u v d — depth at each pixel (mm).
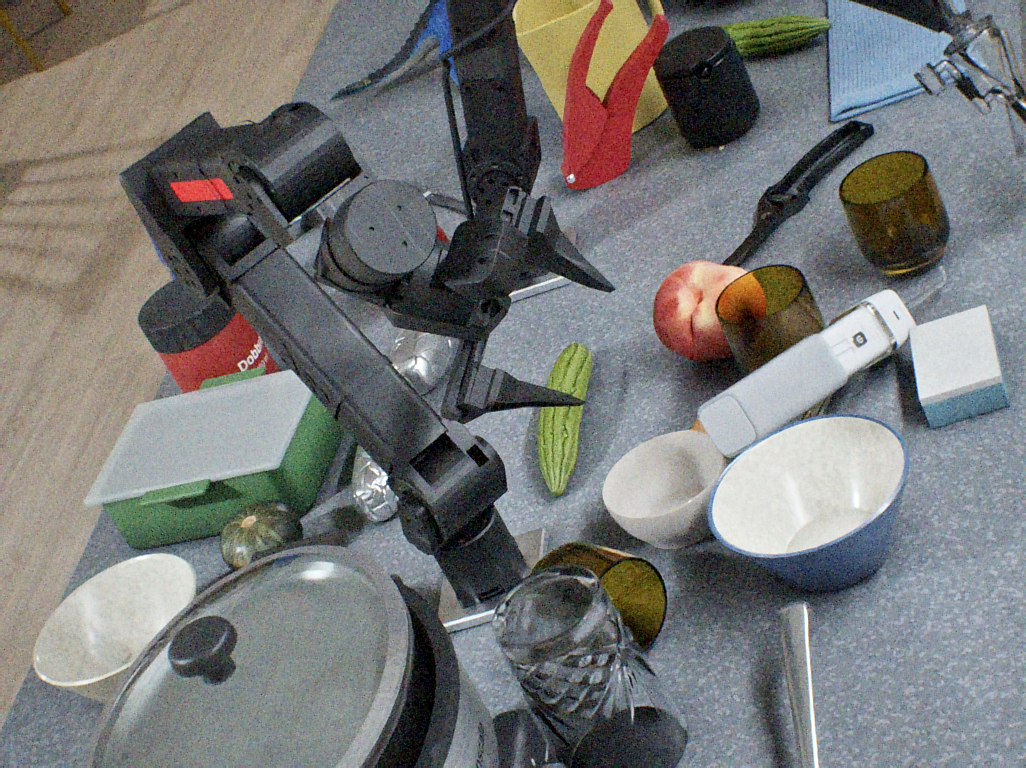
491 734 1417
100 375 4434
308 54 5330
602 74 2202
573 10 2289
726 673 1547
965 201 1895
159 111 5442
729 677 1542
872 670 1489
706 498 1644
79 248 4981
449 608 1724
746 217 2025
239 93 5317
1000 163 1919
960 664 1458
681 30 2393
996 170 1913
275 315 1667
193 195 1604
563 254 1522
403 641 1345
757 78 2232
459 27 1928
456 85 2525
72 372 4498
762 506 1617
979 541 1546
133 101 5571
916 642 1492
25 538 4038
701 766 1484
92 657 1845
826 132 2087
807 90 2168
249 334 2098
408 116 2512
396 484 1661
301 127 1449
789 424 1747
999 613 1481
